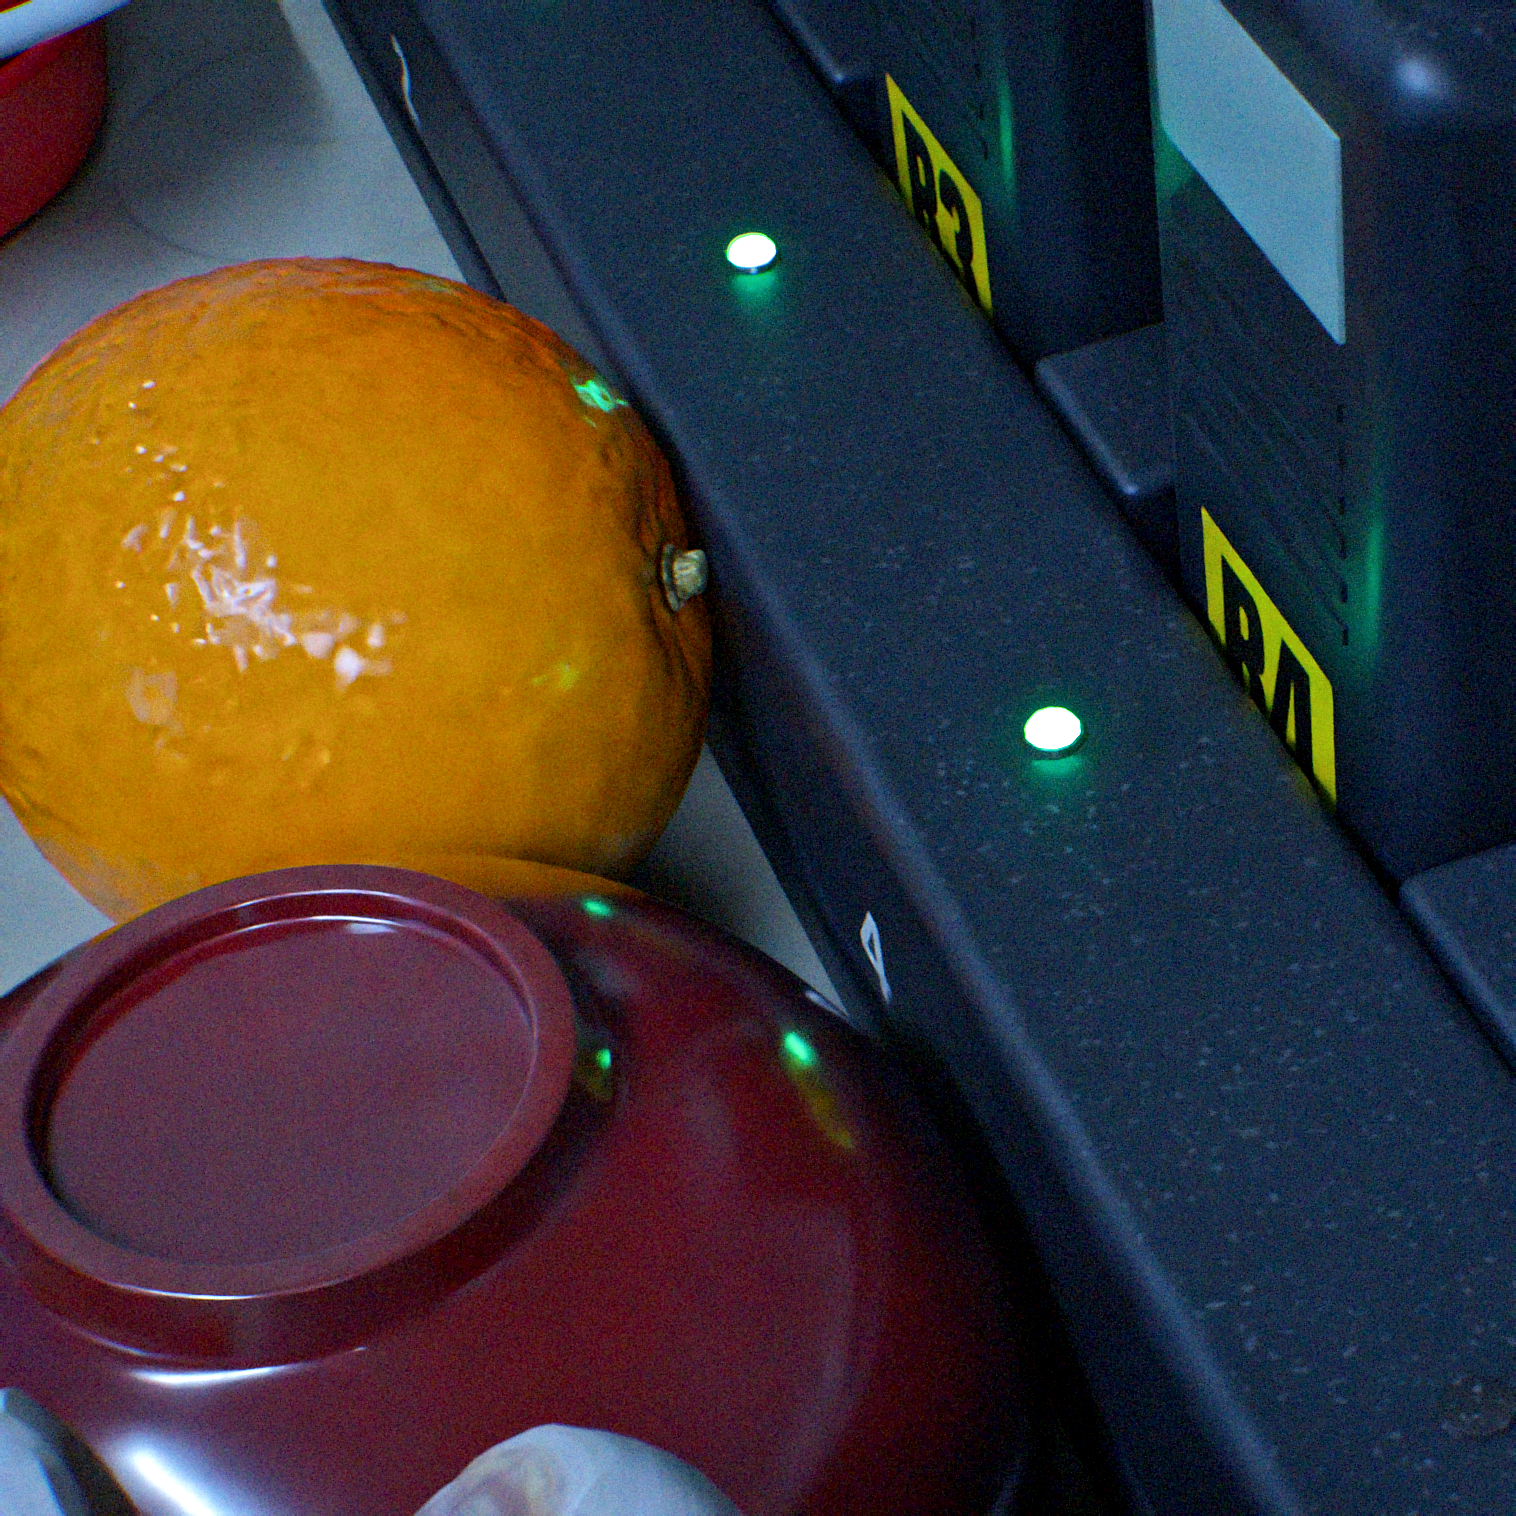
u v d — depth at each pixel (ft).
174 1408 0.922
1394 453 1.018
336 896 1.019
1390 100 0.941
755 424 1.273
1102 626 1.188
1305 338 1.044
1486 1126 1.028
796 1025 1.050
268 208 1.681
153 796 1.159
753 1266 0.973
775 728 1.231
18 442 1.189
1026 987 1.074
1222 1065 1.049
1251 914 1.092
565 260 1.356
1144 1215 1.010
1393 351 0.993
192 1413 0.922
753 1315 0.967
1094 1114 1.038
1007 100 1.252
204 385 1.160
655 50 1.451
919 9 1.311
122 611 1.144
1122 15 1.230
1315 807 1.126
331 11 1.757
